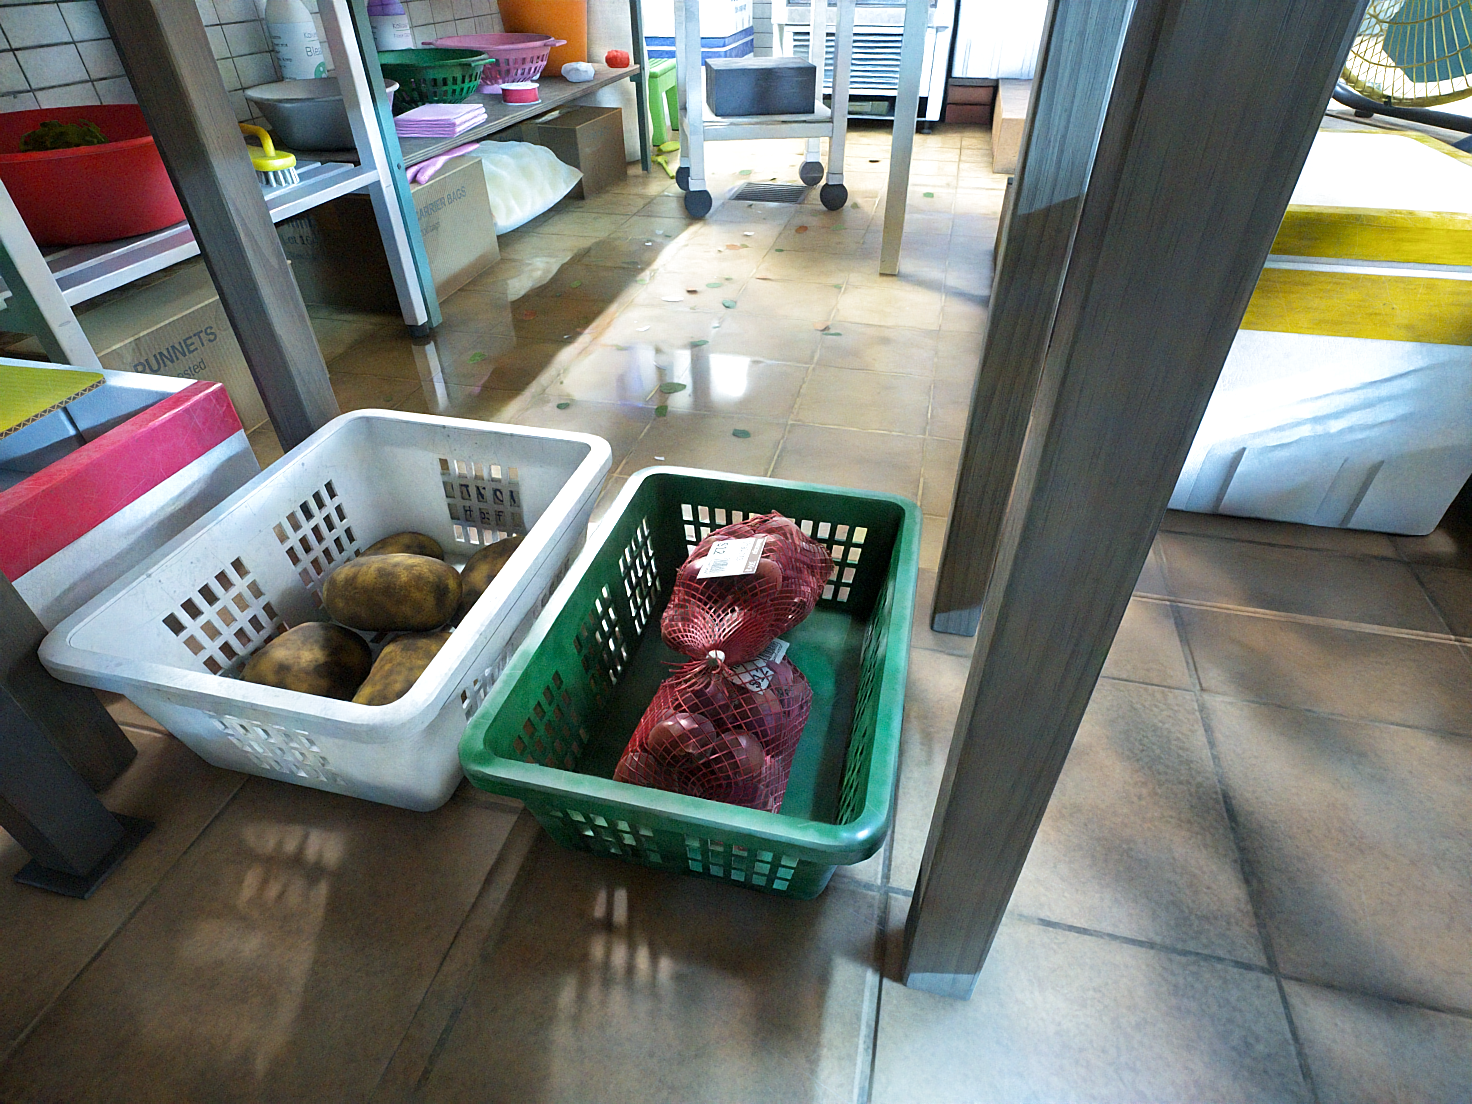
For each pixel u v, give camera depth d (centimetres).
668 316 151.5
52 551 55.0
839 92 190.6
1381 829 47.6
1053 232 42.3
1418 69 99.7
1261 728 53.7
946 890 34.3
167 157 56.3
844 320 149.5
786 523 55.8
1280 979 40.8
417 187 145.9
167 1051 38.4
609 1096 36.9
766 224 199.0
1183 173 16.5
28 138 106.7
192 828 48.0
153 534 62.3
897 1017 39.5
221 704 40.5
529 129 210.5
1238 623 61.7
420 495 66.6
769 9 321.3
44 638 44.0
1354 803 49.0
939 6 258.9
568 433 61.5
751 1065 37.8
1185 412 19.4
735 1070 37.7
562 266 174.6
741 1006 39.9
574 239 190.0
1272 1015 39.4
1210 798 49.3
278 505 57.3
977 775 29.3
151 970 41.4
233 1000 40.3
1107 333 18.7
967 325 147.3
